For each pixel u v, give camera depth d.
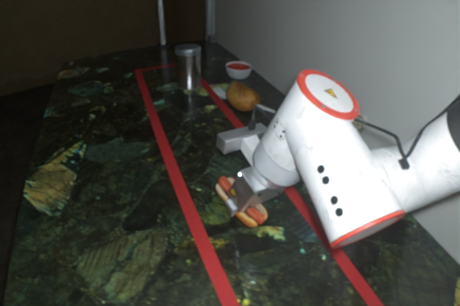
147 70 1.001
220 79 0.938
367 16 0.473
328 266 0.412
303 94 0.254
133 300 0.359
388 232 0.461
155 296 0.367
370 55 0.499
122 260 0.409
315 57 0.668
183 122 0.719
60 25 2.235
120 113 0.752
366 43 0.499
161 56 1.128
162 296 0.368
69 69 1.040
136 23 2.575
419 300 0.356
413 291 0.368
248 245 0.444
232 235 0.458
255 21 0.899
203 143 0.651
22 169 1.536
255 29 0.917
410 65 0.419
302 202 0.519
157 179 0.555
